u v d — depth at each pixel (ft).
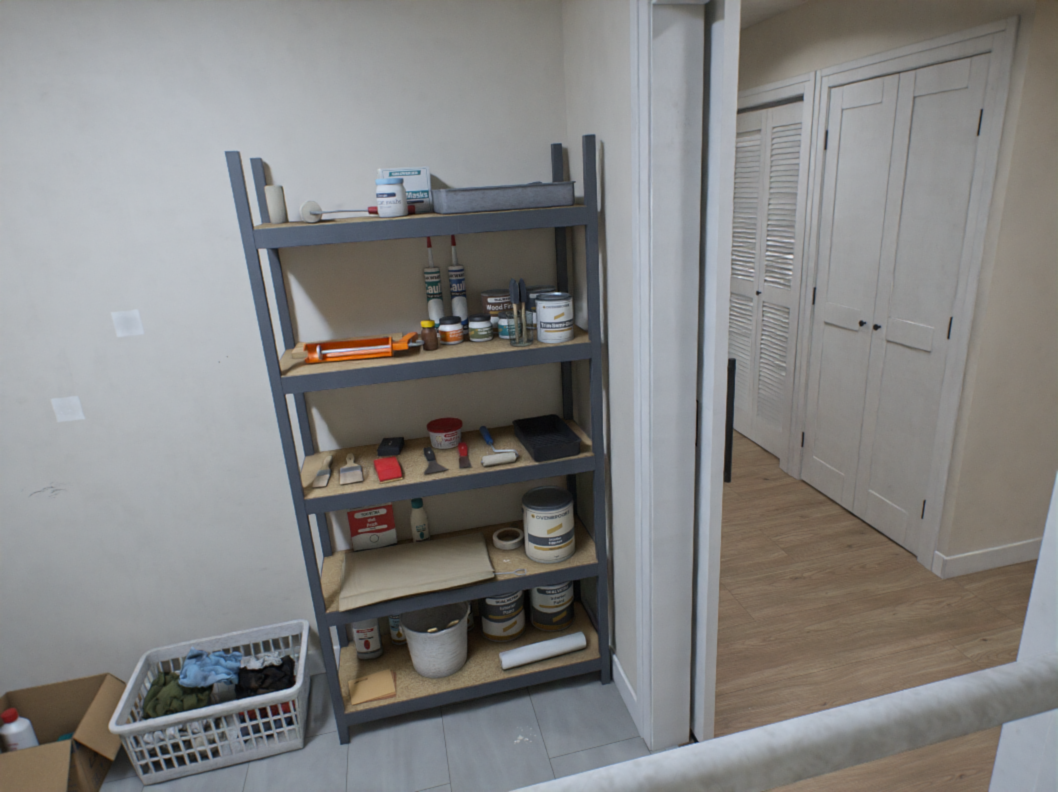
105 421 6.521
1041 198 7.534
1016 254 7.684
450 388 7.260
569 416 7.542
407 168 6.046
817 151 10.375
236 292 6.453
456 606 7.551
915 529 9.409
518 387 7.446
